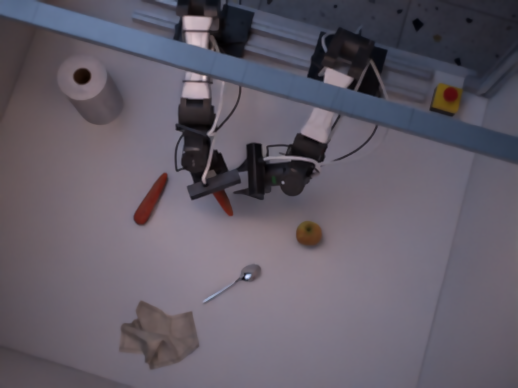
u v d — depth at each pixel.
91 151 2.025
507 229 1.543
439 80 2.073
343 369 1.919
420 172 2.022
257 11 2.111
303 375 1.915
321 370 1.918
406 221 1.995
